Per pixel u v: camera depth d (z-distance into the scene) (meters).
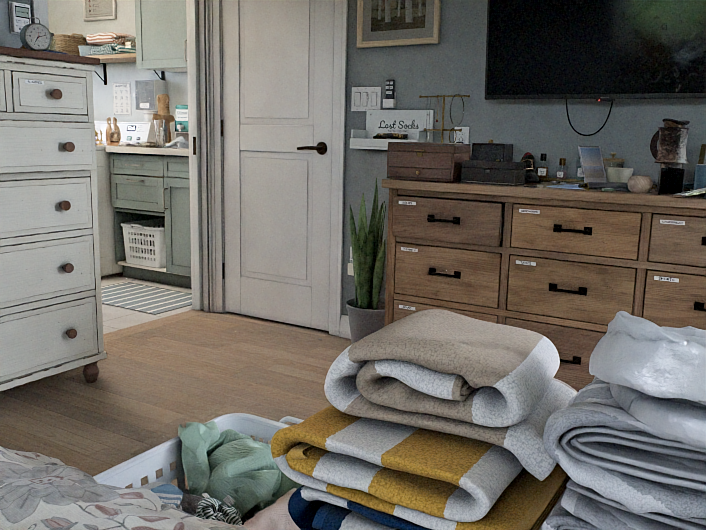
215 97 3.870
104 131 5.330
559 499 0.876
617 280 2.433
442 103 3.004
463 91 3.138
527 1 2.751
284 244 3.788
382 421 0.884
